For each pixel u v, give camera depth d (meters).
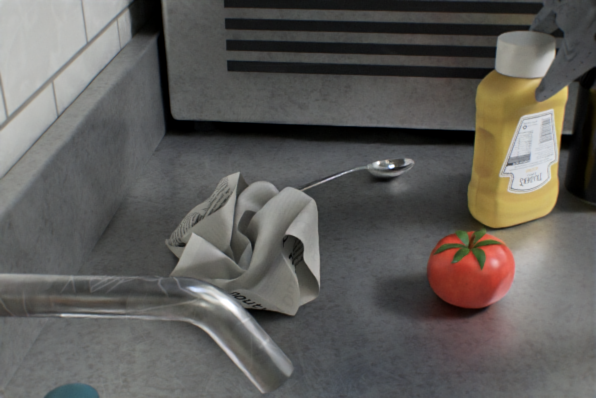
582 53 0.577
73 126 0.622
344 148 0.821
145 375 0.534
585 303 0.595
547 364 0.539
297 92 0.812
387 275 0.629
